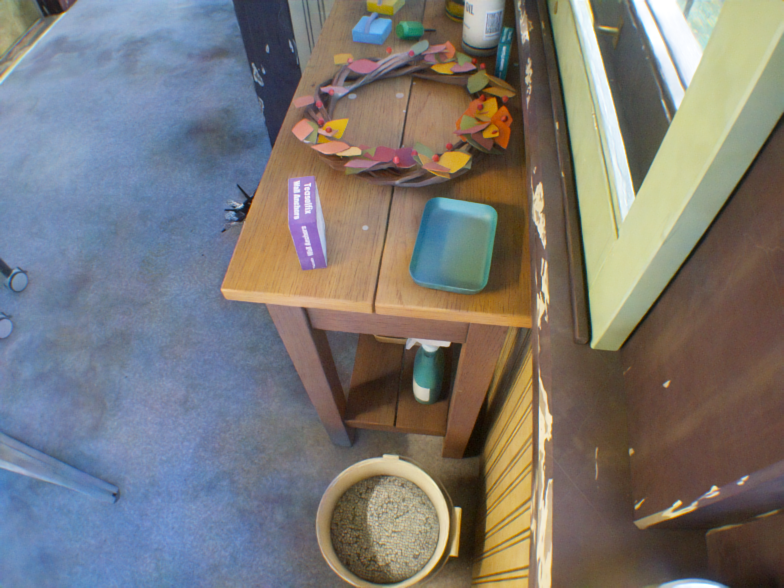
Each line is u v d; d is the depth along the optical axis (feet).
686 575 0.895
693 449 0.768
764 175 0.630
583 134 1.381
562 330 1.209
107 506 3.840
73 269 5.181
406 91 2.561
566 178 1.438
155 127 6.402
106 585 3.498
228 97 6.651
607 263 1.106
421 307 1.871
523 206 2.112
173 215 5.520
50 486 3.923
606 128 1.216
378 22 2.829
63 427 4.216
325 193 2.192
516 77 2.608
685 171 0.737
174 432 4.183
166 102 6.693
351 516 3.292
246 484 3.936
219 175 5.823
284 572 3.568
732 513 0.772
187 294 4.940
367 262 1.985
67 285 5.069
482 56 2.723
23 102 7.063
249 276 1.973
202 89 6.799
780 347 0.573
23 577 3.498
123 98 6.837
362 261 1.989
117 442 4.139
